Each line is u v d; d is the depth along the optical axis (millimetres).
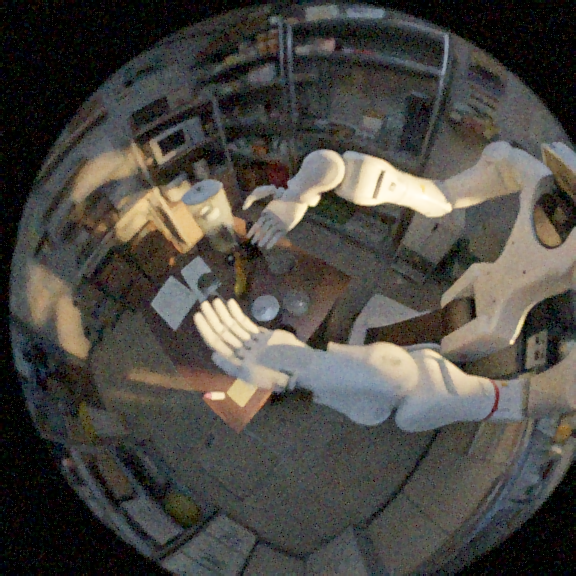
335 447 935
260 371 171
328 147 1208
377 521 561
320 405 1057
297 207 380
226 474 814
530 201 134
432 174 980
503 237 848
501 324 260
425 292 1390
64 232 434
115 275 989
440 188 392
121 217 808
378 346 221
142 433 847
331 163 275
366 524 620
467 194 325
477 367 892
